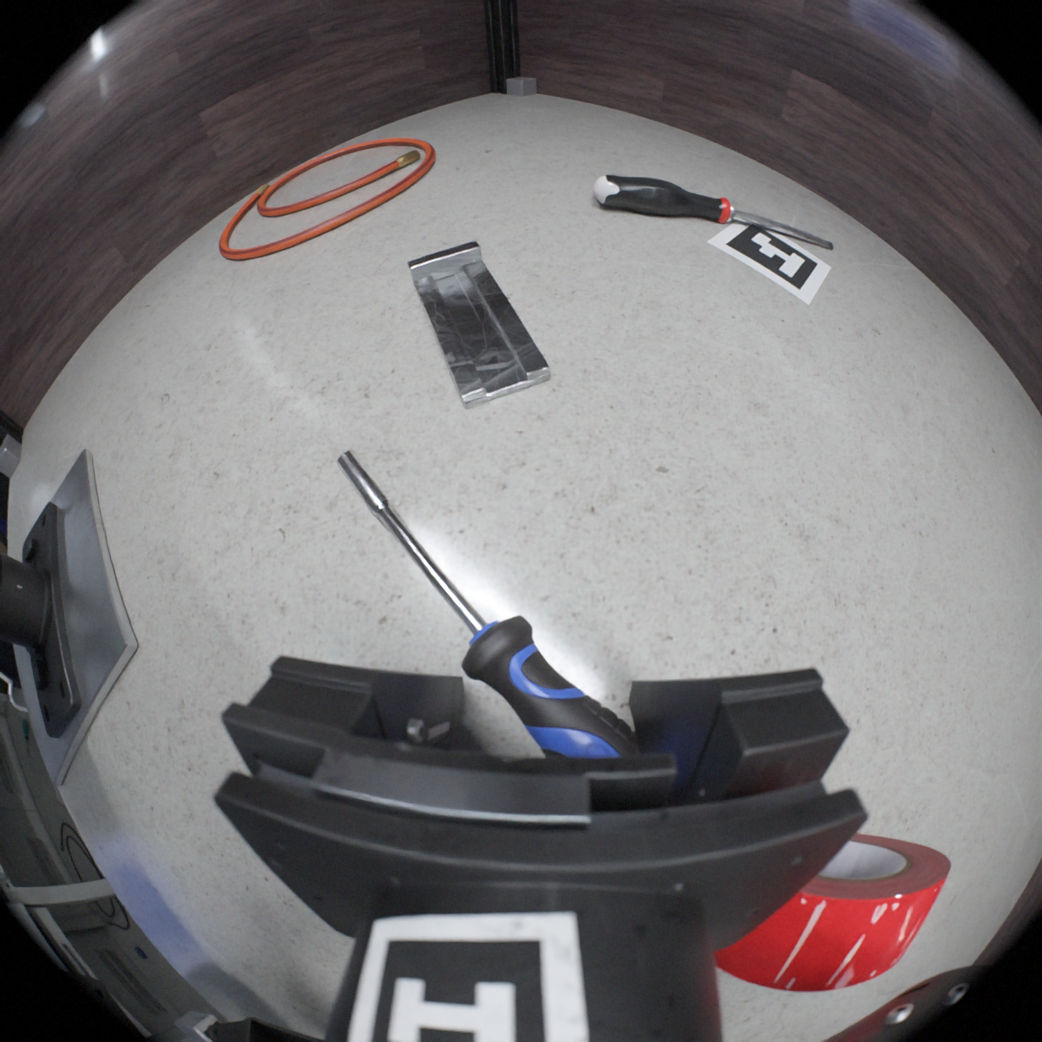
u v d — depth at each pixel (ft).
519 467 0.679
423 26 0.987
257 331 0.846
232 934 0.359
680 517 0.641
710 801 0.221
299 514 0.663
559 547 0.630
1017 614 0.510
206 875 0.412
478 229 0.939
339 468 0.691
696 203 0.898
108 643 0.537
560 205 0.979
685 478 0.664
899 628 0.549
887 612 0.562
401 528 0.582
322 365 0.782
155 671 0.559
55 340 0.861
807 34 0.454
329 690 0.246
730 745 0.211
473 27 1.123
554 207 0.975
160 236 1.052
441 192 1.041
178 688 0.550
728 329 0.788
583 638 0.582
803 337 0.787
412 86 1.325
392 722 0.277
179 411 0.775
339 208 1.059
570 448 0.689
